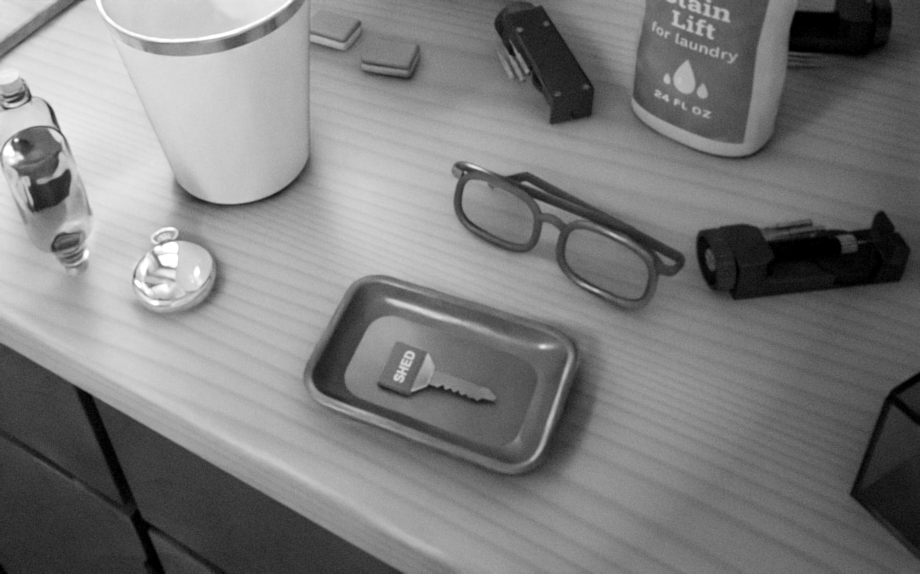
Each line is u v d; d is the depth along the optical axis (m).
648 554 0.449
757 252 0.534
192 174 0.633
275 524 0.588
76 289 0.615
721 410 0.497
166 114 0.598
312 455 0.509
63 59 0.803
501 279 0.577
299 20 0.579
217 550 0.673
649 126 0.652
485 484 0.485
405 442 0.507
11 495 0.941
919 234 0.562
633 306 0.543
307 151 0.660
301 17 0.581
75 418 0.682
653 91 0.632
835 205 0.585
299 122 0.628
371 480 0.494
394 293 0.565
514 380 0.519
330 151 0.679
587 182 0.625
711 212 0.594
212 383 0.550
